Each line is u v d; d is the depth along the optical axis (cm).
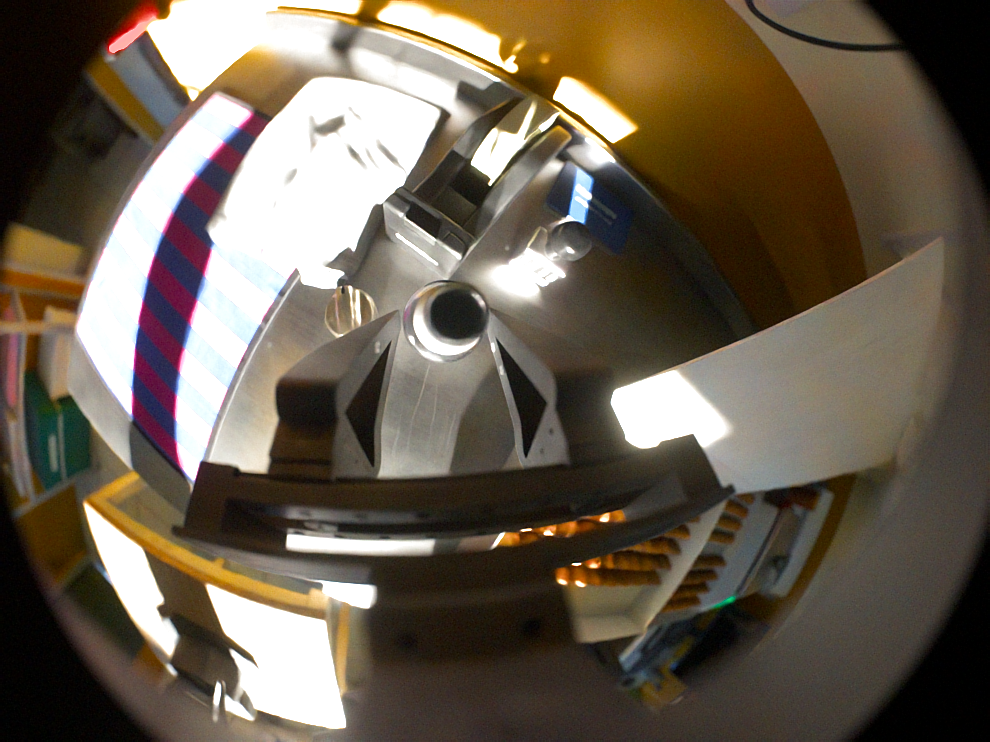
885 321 6.2
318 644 21.6
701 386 17.0
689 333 38.7
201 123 14.0
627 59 15.9
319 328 23.3
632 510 8.8
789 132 12.2
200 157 15.3
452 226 19.6
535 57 19.7
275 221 19.1
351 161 21.4
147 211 13.2
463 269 27.4
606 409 8.1
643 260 34.8
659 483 7.6
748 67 9.5
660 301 36.2
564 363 8.4
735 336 43.9
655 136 23.4
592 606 36.7
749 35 6.5
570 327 31.6
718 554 50.8
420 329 11.2
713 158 21.4
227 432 20.3
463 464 28.6
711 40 9.3
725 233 30.0
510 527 8.1
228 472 5.1
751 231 26.5
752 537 49.2
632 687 74.1
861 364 9.0
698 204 28.8
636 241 34.3
